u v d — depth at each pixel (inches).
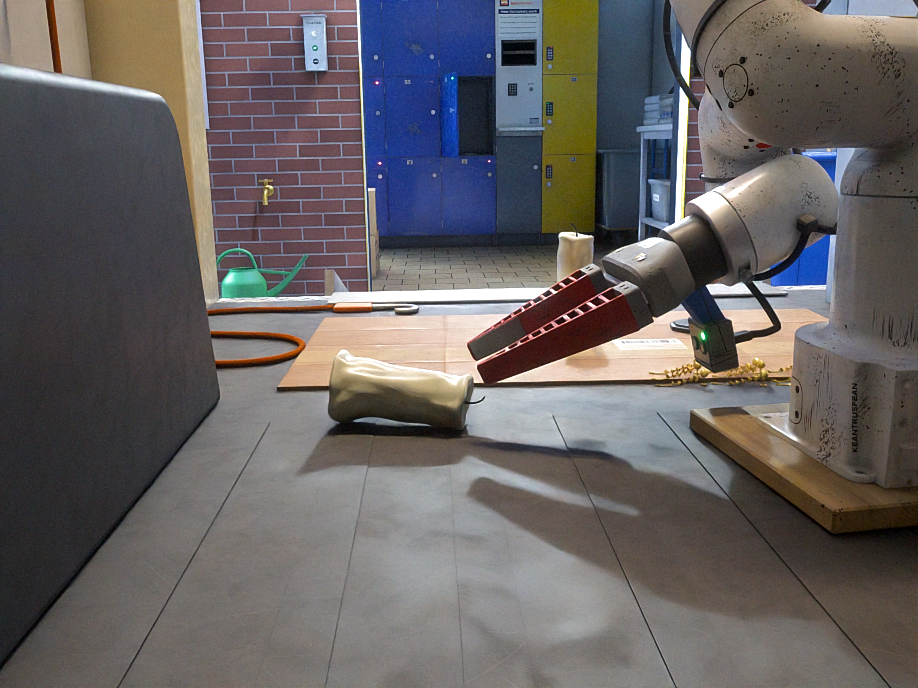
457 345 38.36
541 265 227.20
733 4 20.28
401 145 262.18
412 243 271.62
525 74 258.73
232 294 157.77
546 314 29.17
